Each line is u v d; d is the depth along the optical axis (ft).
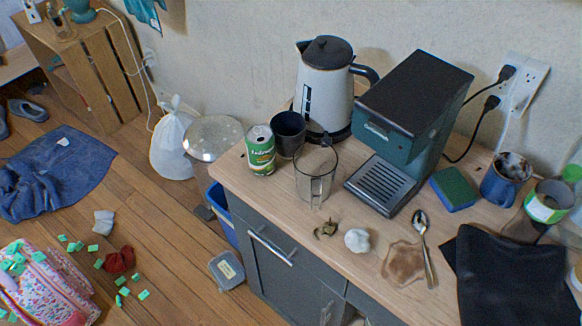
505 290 2.584
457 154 3.371
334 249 2.869
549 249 2.761
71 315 4.945
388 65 3.744
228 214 5.029
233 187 3.193
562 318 2.571
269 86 5.226
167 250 6.089
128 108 7.440
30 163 6.921
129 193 6.695
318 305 3.925
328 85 3.037
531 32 2.769
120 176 6.899
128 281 5.809
